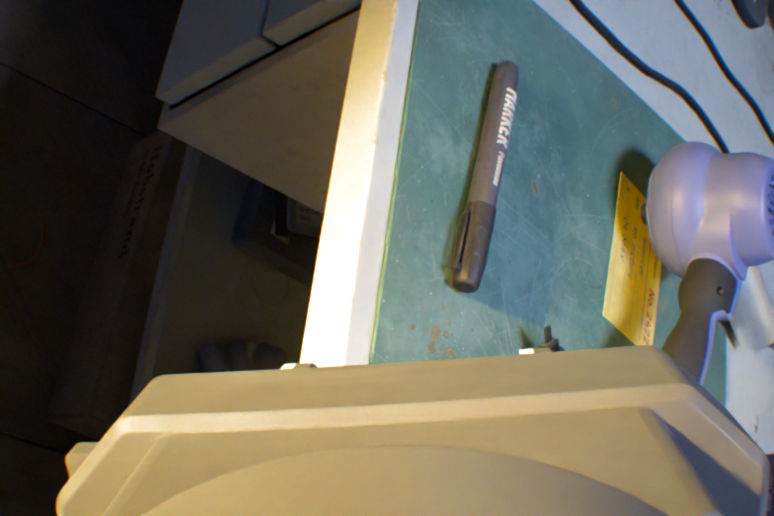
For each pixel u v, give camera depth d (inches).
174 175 45.09
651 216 21.88
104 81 48.35
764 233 20.58
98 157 47.37
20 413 41.67
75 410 40.52
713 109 29.15
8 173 43.35
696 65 28.84
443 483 2.99
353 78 18.10
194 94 28.07
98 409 39.79
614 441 5.01
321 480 3.05
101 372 40.27
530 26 21.41
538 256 19.83
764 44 34.98
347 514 2.77
